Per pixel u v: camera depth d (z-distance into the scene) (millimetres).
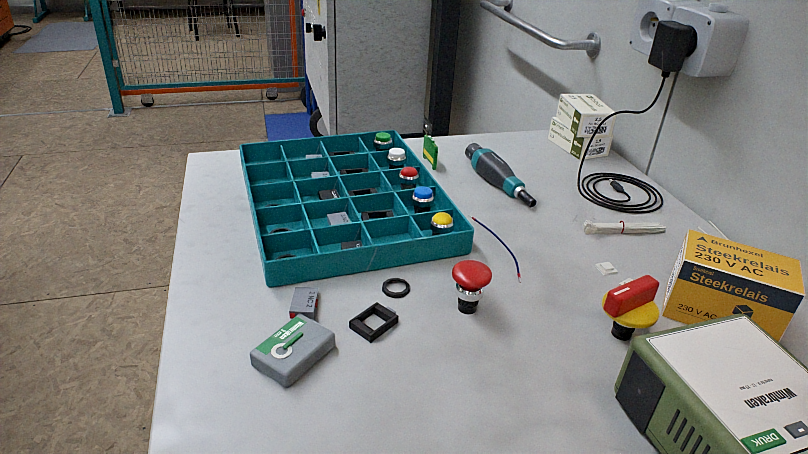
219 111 3306
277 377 472
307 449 425
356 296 581
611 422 459
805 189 612
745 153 687
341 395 471
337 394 471
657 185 831
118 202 2380
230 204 724
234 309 554
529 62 1208
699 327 456
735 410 384
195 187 758
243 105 3405
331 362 502
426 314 563
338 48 1416
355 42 1419
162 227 2234
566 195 790
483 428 449
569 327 556
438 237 623
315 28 1413
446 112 1534
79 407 1478
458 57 1617
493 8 1175
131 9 5498
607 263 643
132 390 1538
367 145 868
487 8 1200
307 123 3189
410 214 669
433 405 466
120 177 2568
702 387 401
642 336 446
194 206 716
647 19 770
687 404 393
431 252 632
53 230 2177
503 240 684
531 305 582
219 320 540
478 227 706
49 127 3010
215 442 425
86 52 4219
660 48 690
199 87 3322
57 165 2640
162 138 2950
